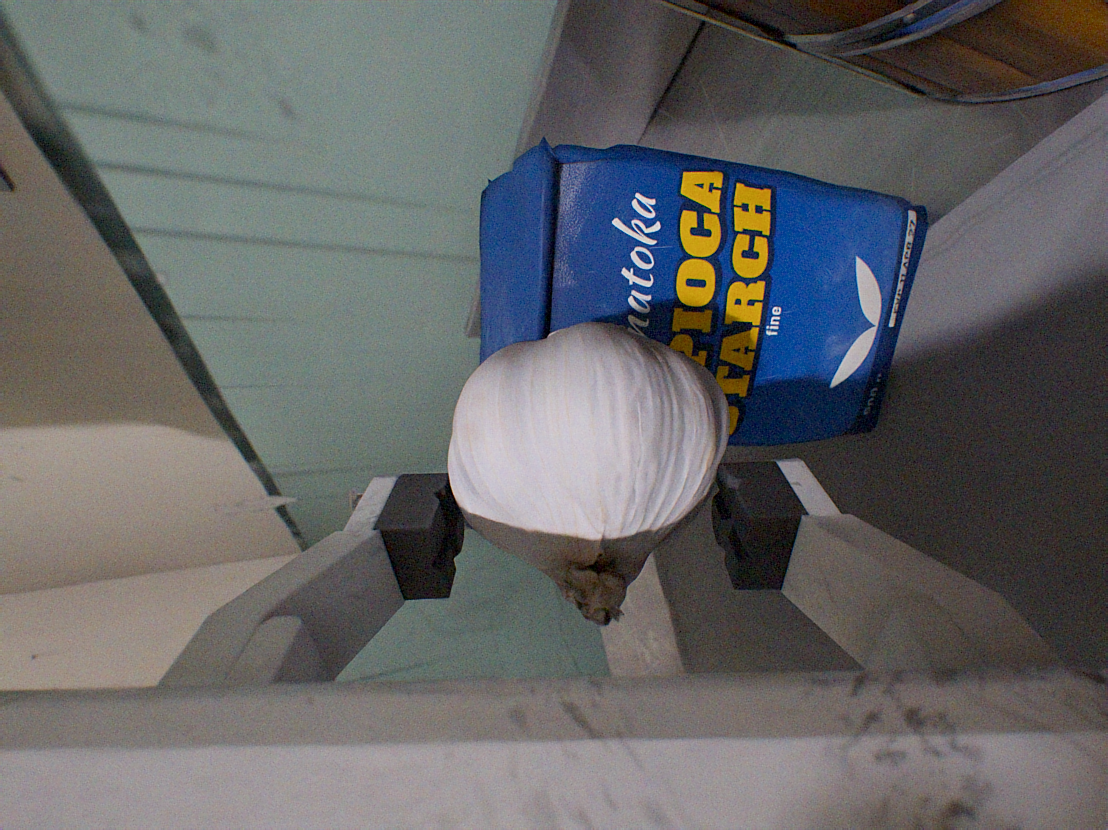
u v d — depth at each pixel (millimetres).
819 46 131
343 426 707
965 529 161
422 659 1411
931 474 170
